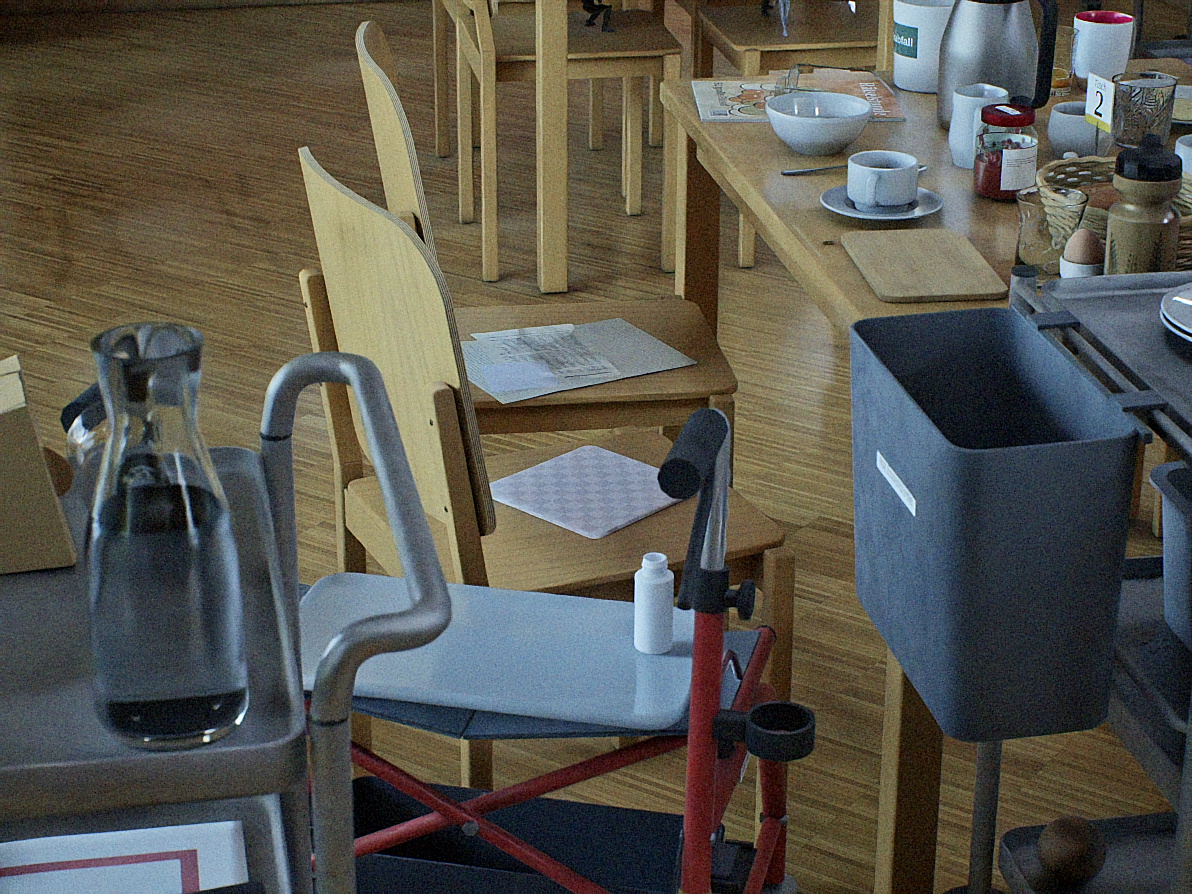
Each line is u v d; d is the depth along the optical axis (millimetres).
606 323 3499
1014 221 3011
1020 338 2259
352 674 1537
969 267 2821
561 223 4969
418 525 1661
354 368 1941
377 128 3173
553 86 4859
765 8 5271
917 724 2752
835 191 3071
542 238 4974
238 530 1886
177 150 5997
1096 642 2065
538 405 3245
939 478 2019
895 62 3593
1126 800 3204
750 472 4190
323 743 1549
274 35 7098
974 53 3317
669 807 3185
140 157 5940
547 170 4922
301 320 4882
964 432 2317
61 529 1805
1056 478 1994
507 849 2328
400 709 2287
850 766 3283
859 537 2296
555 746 3330
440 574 1599
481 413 3262
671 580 2310
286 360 4677
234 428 4365
